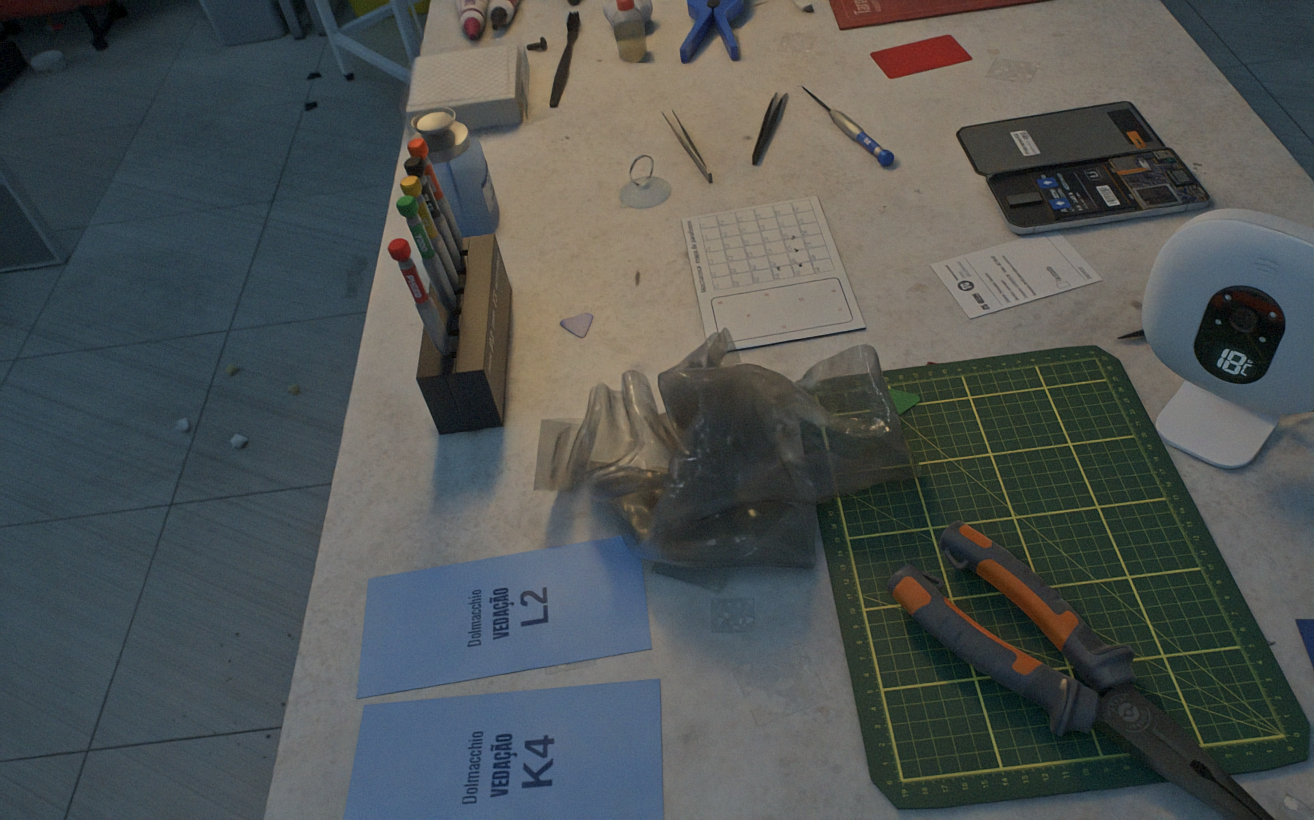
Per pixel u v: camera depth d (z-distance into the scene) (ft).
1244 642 1.791
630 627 1.959
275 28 9.729
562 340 2.531
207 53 9.777
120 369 6.777
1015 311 2.419
